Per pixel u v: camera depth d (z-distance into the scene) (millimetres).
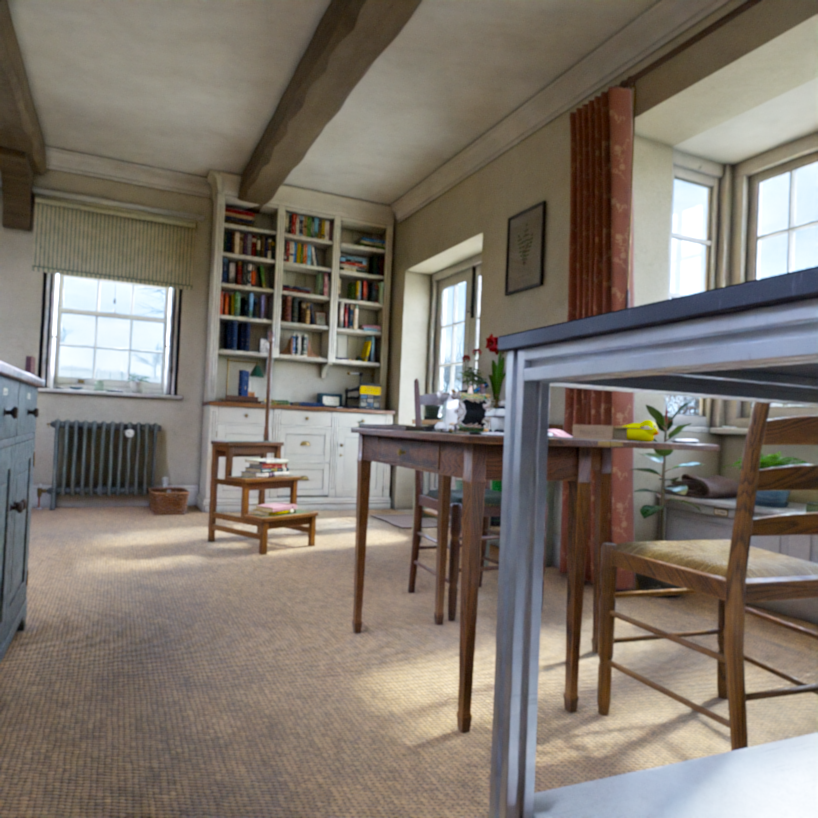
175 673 1812
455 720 1597
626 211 2987
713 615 2650
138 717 1540
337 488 5341
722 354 541
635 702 1752
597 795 884
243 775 1310
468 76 3533
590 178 3114
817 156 3210
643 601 2825
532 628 833
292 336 5423
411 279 5599
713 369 589
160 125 4296
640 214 3309
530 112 3819
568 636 1682
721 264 3583
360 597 2226
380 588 2850
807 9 2339
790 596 1380
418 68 3475
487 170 4377
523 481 828
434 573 2575
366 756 1406
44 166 4696
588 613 2599
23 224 4685
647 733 1573
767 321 503
